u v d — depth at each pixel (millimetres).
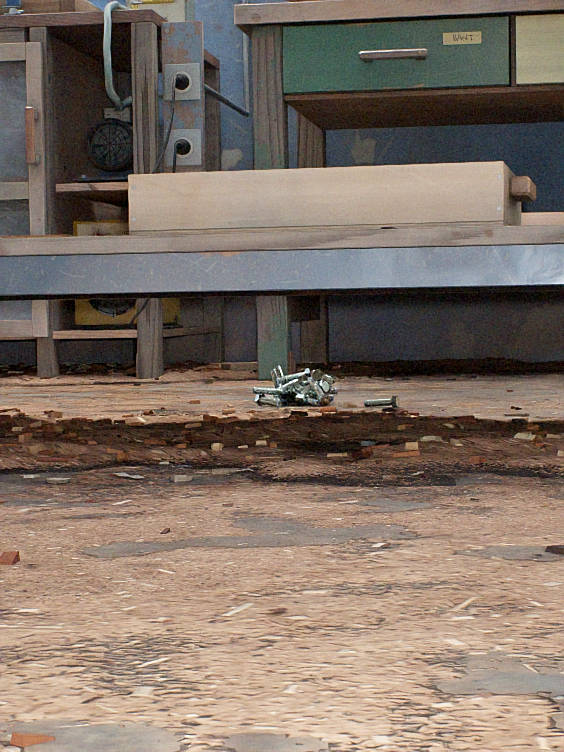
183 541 1141
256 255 1601
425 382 3460
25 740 610
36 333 3716
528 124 4346
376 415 2172
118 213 4414
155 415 2394
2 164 4583
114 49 4044
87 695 688
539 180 4348
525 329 4369
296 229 1690
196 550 1098
